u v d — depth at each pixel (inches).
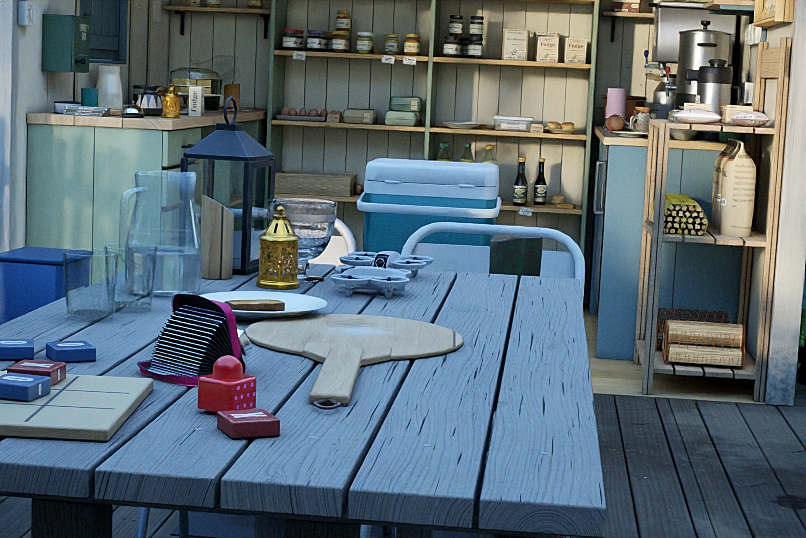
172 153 219.14
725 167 209.08
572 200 290.87
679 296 231.92
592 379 217.69
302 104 294.03
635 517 151.60
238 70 294.64
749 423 193.25
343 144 294.21
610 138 229.68
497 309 91.55
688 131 229.35
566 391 68.05
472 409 63.46
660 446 178.73
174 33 295.03
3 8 209.25
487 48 288.82
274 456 54.21
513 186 281.45
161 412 61.07
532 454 56.23
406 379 69.17
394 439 57.59
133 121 215.87
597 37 286.87
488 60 277.01
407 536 103.45
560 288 102.23
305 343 75.40
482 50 278.40
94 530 57.47
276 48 283.35
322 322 81.98
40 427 54.92
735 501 156.04
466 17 288.51
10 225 213.67
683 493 160.11
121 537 134.92
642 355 217.27
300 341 75.89
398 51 284.94
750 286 228.29
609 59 286.80
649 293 206.51
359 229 296.03
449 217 160.92
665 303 232.29
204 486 51.06
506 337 83.42
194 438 56.29
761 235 212.63
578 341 81.45
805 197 200.96
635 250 231.72
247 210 100.79
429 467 53.68
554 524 49.90
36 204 219.41
